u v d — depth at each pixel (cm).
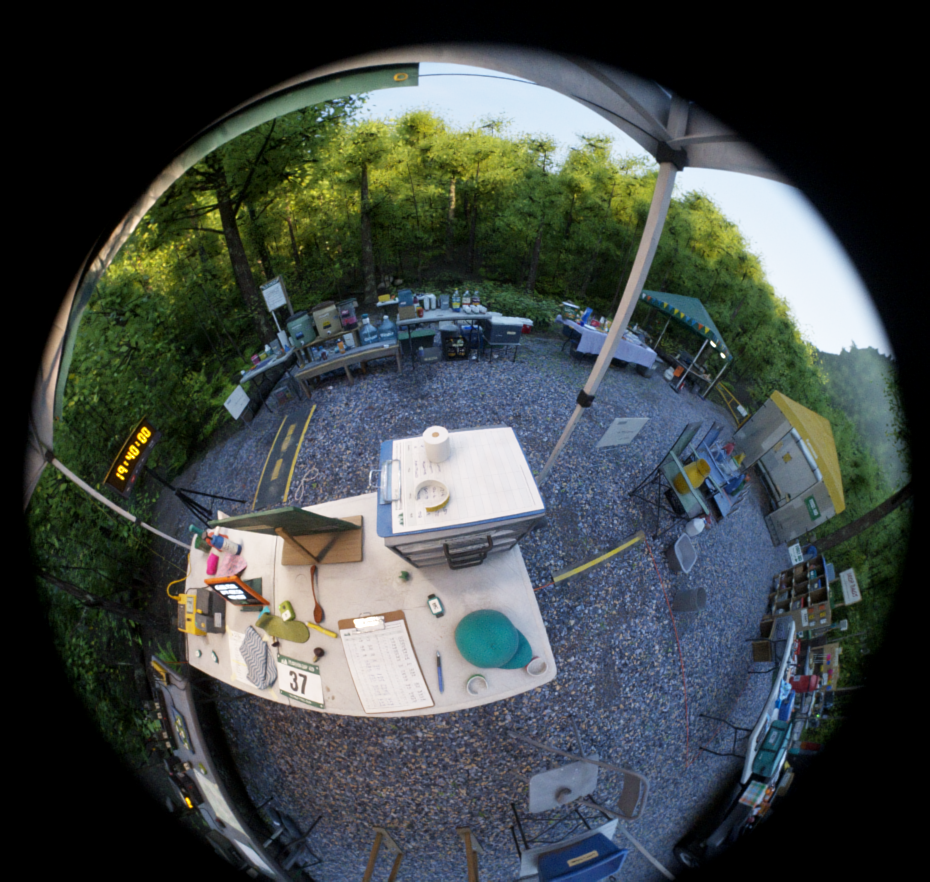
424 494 37.0
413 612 50.3
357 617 47.4
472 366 259.5
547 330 402.9
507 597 53.6
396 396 216.0
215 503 131.6
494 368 258.9
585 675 86.7
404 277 739.8
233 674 23.2
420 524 34.1
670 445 210.3
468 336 298.9
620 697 72.3
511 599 53.3
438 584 55.0
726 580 105.0
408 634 46.6
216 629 27.7
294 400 224.0
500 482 39.0
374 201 201.8
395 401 212.5
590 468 174.7
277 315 529.7
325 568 54.0
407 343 261.1
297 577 50.8
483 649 39.0
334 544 57.1
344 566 55.1
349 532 59.7
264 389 223.8
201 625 22.7
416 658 43.1
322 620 45.3
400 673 40.0
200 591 29.4
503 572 57.5
